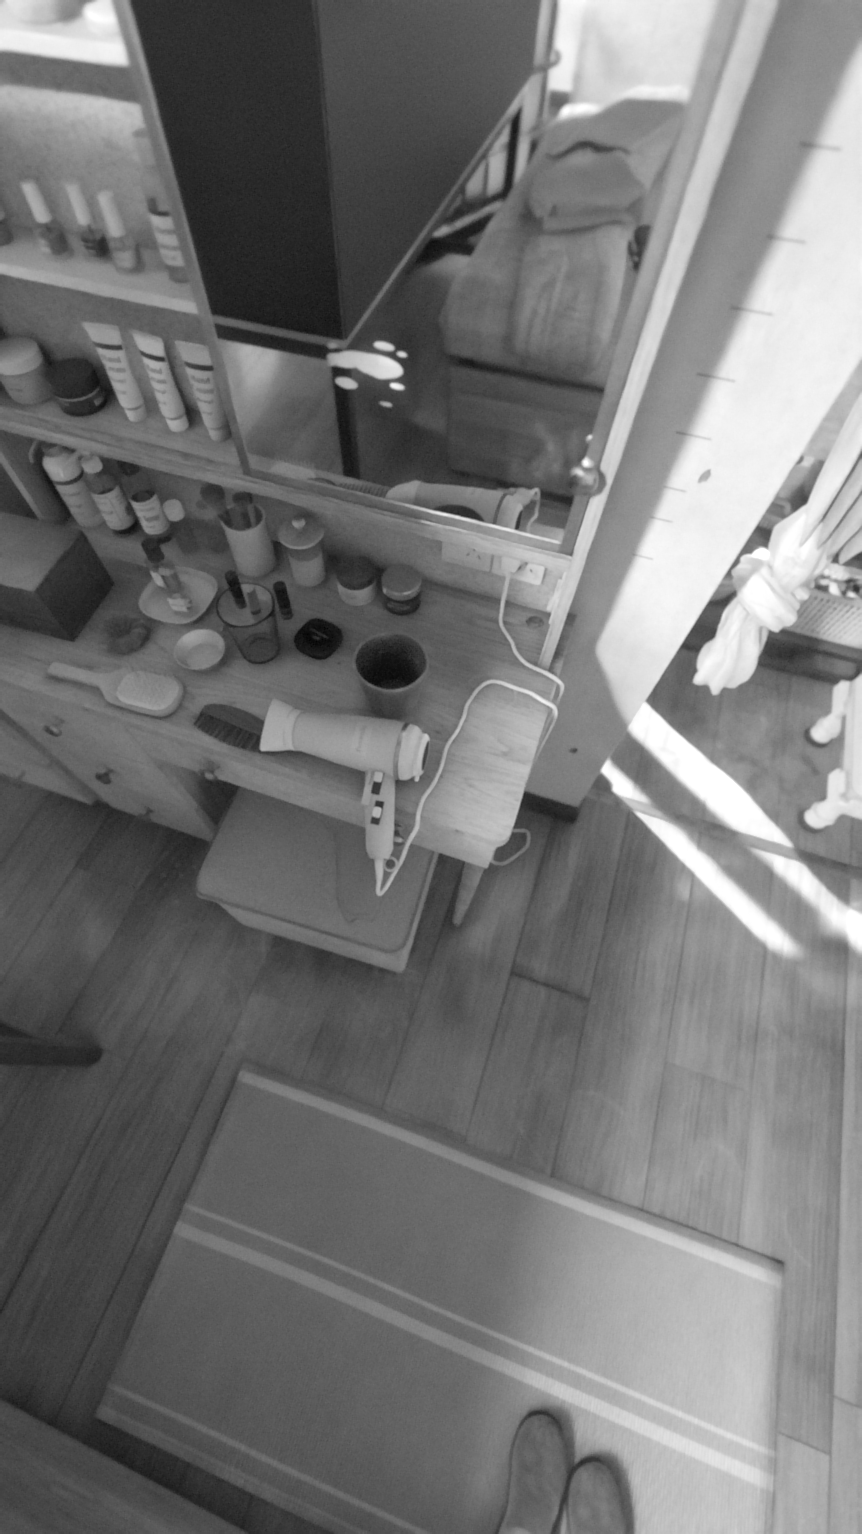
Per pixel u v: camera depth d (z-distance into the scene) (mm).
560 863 1581
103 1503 978
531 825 1629
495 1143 1298
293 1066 1365
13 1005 1424
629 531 824
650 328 505
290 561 978
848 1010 1418
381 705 845
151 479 1033
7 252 699
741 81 377
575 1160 1283
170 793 1205
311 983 1446
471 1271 1193
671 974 1455
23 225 728
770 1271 1194
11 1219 1238
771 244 532
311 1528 1041
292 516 995
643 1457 1074
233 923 1511
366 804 799
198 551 1047
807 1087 1345
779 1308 1168
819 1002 1426
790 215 513
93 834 1618
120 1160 1284
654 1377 1122
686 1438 1085
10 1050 1059
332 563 1034
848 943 1488
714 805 1656
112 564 1033
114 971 1459
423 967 1462
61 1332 1158
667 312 492
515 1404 1106
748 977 1452
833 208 501
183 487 1023
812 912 1522
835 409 1153
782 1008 1420
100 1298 1181
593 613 974
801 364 599
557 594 830
